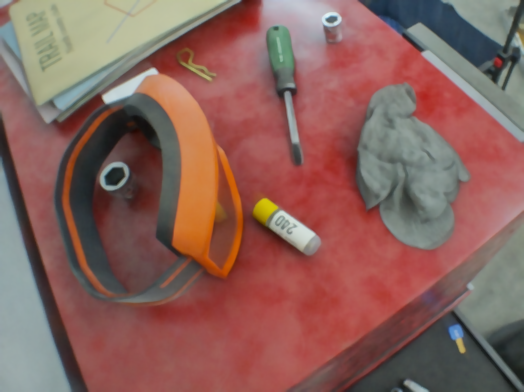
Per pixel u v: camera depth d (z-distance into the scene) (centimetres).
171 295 31.1
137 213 38.2
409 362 74.9
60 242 37.6
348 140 39.4
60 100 43.0
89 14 48.9
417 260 33.3
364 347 39.0
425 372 73.7
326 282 33.3
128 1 49.0
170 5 47.5
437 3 188.2
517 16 126.0
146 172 40.2
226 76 45.0
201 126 30.9
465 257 33.0
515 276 176.1
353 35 45.9
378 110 37.1
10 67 48.3
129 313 33.7
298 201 37.0
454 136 38.4
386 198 35.8
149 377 31.0
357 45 45.1
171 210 28.3
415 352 75.6
